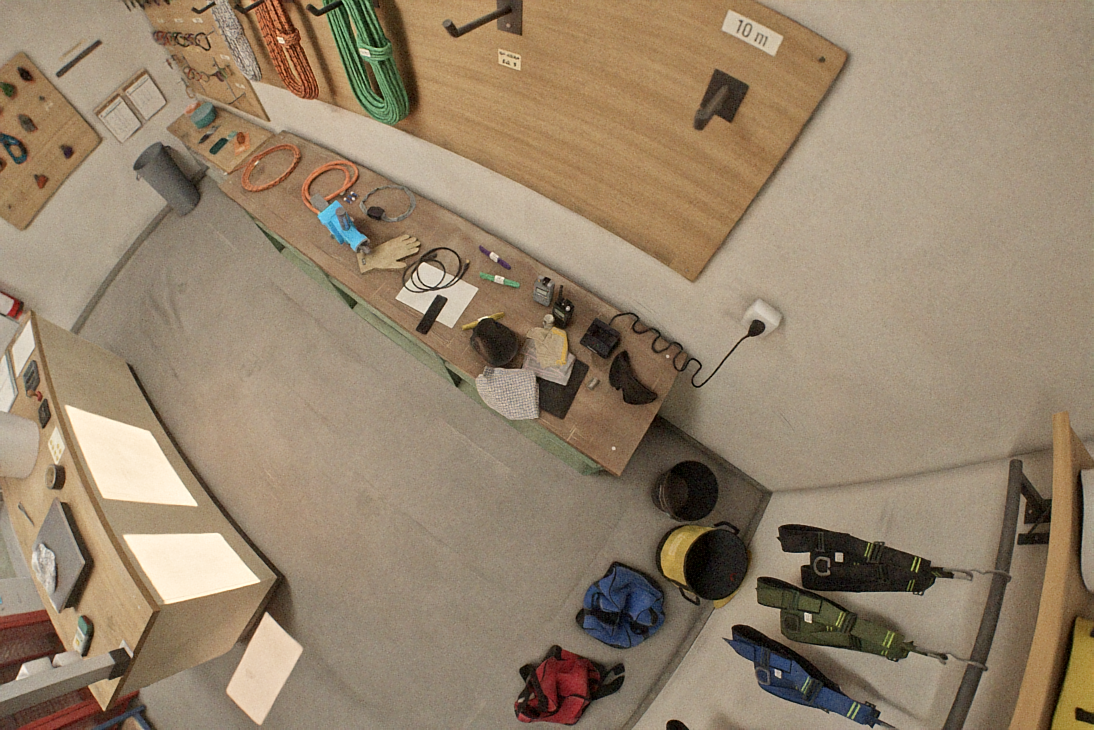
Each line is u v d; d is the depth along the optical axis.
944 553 0.613
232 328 1.979
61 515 0.688
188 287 2.069
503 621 1.555
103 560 0.722
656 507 1.757
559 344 1.184
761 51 0.403
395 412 1.863
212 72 1.415
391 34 0.749
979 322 0.445
